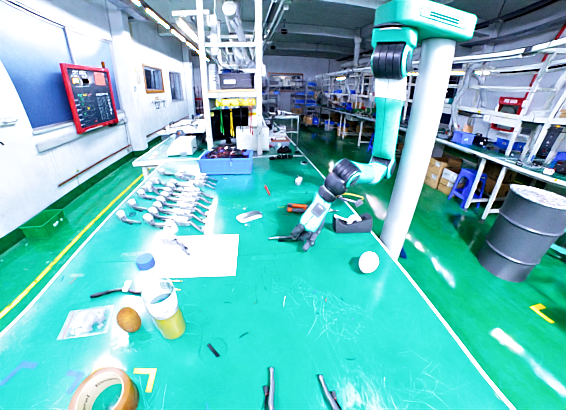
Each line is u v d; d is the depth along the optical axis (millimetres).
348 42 8500
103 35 3396
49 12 2310
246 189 1225
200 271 671
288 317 539
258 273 673
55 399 334
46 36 2348
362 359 439
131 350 439
